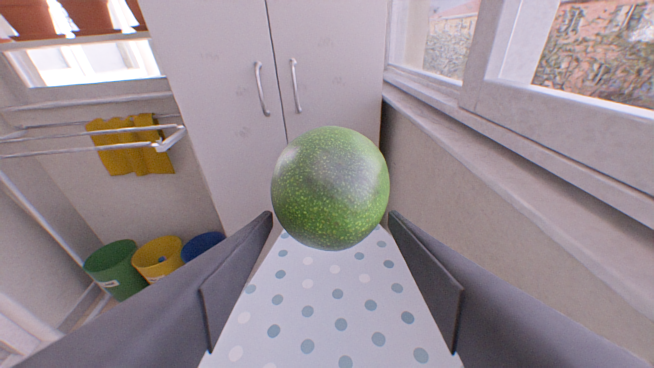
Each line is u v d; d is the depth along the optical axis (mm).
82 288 1283
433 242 82
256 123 726
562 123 242
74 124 1005
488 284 56
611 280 171
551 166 254
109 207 1295
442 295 65
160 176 1215
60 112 1021
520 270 314
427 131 439
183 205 1319
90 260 1213
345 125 747
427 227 591
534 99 271
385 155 909
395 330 273
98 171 1179
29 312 1045
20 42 731
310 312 297
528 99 279
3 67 944
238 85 666
